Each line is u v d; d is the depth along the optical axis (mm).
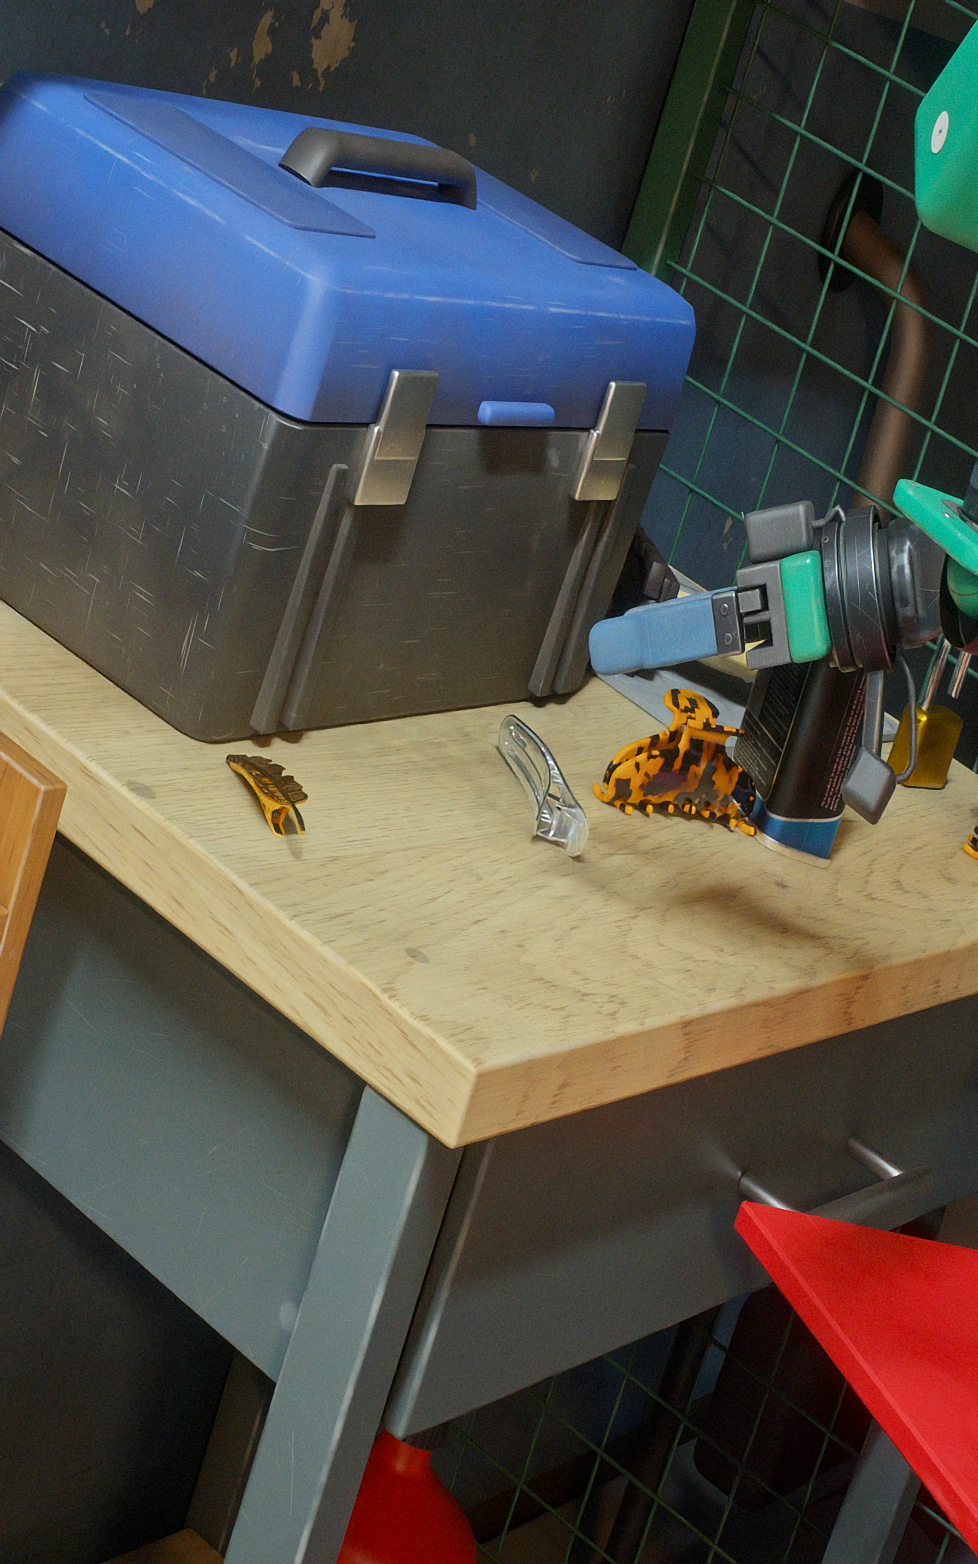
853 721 1683
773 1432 2523
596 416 1662
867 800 1419
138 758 1405
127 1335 2193
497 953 1394
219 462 1430
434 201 1646
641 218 2188
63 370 1469
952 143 1183
